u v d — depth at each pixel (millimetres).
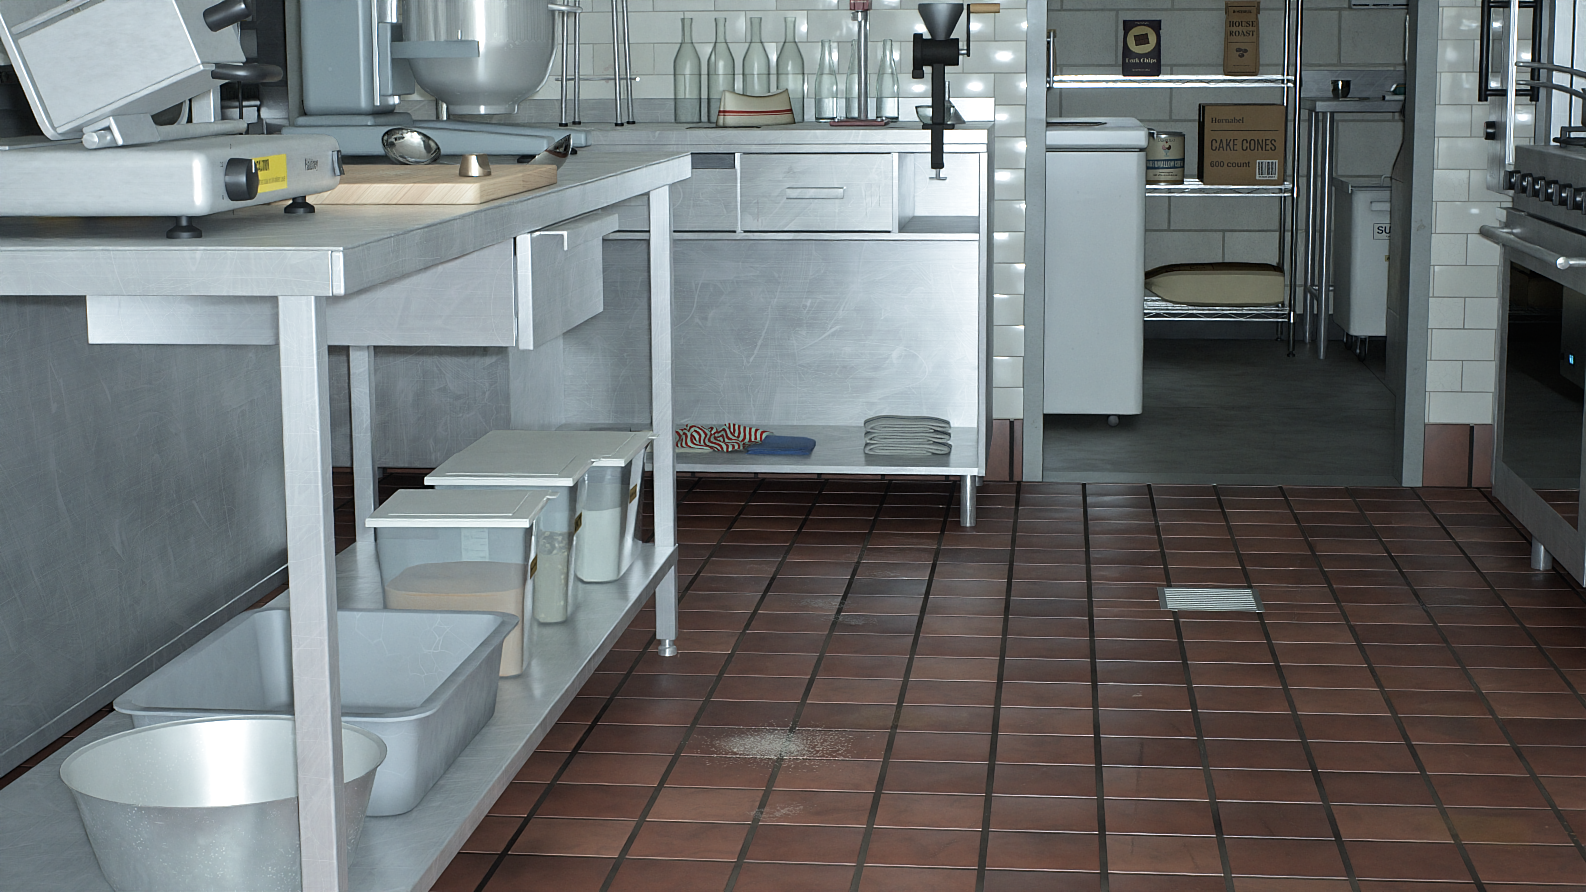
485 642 3080
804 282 6049
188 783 2677
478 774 2957
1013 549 5263
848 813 3439
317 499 2235
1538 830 3335
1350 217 8252
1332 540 5326
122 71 2257
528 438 4166
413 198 2778
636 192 3697
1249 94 8889
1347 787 3540
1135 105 8942
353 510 5763
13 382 3076
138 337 3071
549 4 3921
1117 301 6831
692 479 6143
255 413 4018
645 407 6148
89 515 3326
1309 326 8931
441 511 3399
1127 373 6861
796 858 3248
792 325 6070
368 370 4321
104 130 2324
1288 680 4146
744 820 3411
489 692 3158
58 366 3216
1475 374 5916
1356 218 8209
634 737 3829
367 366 4320
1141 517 5604
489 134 3827
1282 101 8841
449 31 3864
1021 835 3337
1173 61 8900
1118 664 4264
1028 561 5130
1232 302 8572
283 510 4171
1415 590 4835
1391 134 8854
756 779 3603
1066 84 8923
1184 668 4239
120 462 3436
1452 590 4824
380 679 3254
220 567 3857
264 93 8973
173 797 2666
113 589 3415
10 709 3077
